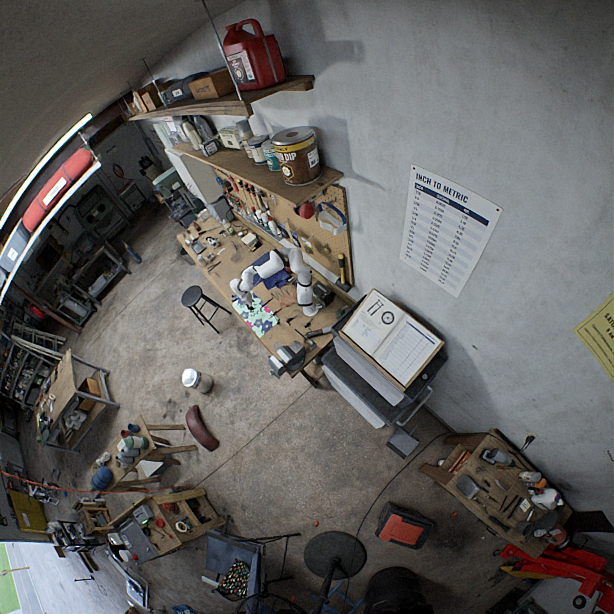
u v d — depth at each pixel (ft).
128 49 1.044
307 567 5.432
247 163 3.569
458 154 1.603
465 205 1.922
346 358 4.955
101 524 6.070
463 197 1.878
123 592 3.829
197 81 2.123
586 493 1.669
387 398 4.494
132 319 11.739
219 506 6.864
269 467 7.336
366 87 1.687
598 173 0.595
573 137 0.620
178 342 10.368
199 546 6.097
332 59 1.602
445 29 0.681
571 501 2.265
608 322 1.088
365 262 4.232
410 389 3.809
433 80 1.205
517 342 2.427
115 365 10.559
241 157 3.748
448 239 2.397
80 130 6.035
